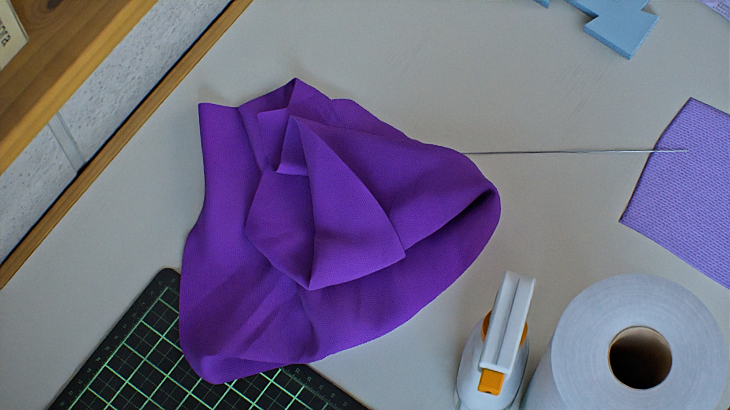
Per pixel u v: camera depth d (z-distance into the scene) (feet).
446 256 3.579
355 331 3.514
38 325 3.586
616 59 3.913
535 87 3.876
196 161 3.785
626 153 3.788
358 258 3.562
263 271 3.629
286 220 3.664
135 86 3.784
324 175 3.640
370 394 3.507
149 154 3.795
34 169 3.524
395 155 3.687
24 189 3.539
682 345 2.782
